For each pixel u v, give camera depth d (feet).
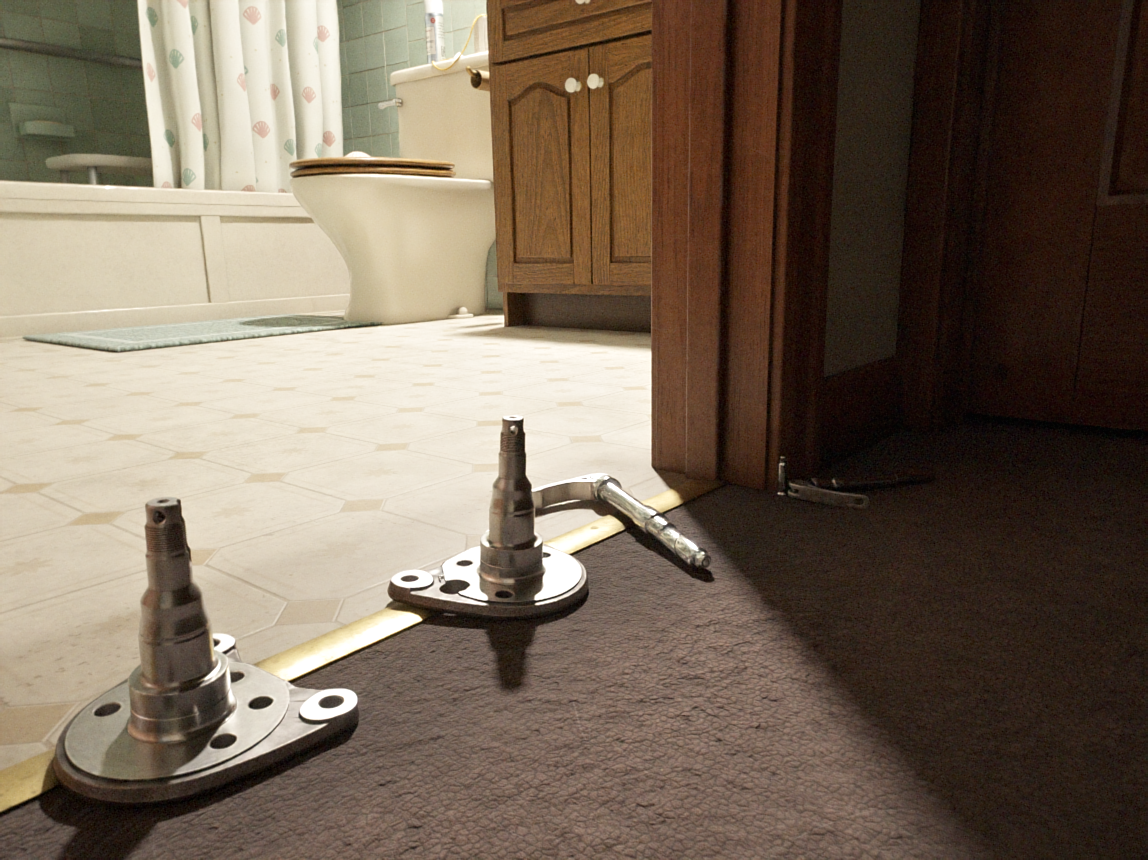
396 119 9.969
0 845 1.072
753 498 2.391
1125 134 2.836
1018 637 1.546
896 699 1.346
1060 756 1.199
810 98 2.285
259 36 8.549
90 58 9.370
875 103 2.723
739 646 1.527
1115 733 1.252
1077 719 1.288
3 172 9.076
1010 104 2.995
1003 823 1.066
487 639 1.574
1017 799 1.110
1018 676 1.412
